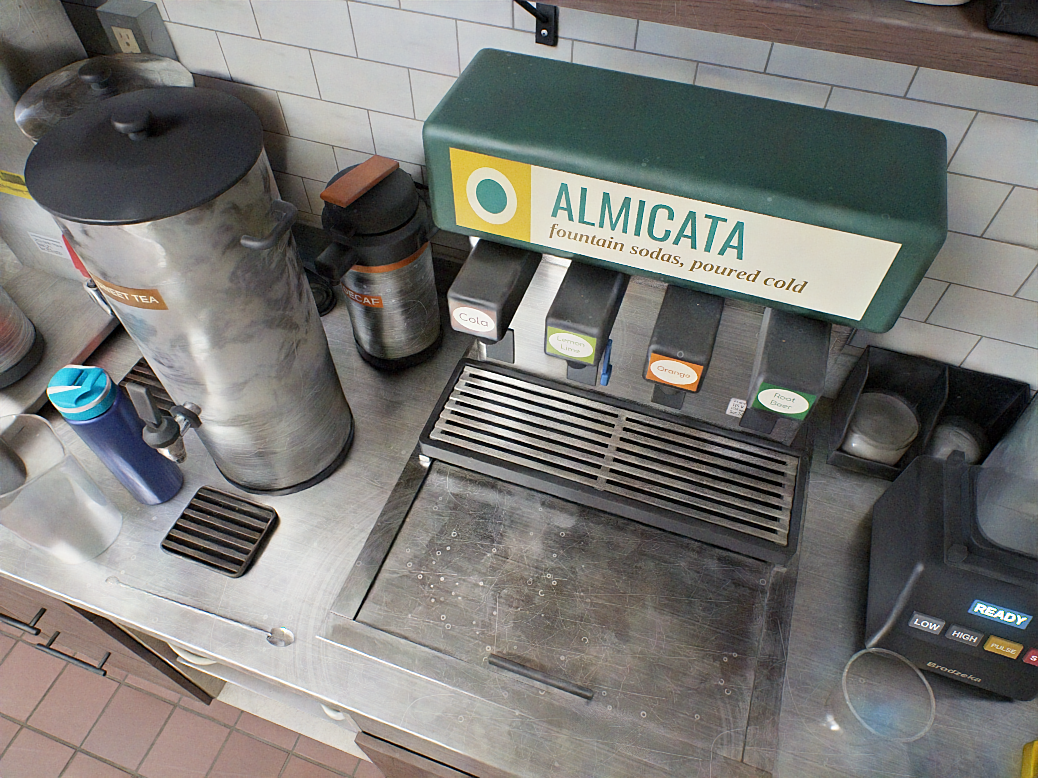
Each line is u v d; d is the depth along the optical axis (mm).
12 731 1698
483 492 1077
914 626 846
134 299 734
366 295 1073
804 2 529
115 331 1264
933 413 1023
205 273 722
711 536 982
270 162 1215
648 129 750
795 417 774
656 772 846
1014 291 932
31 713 1724
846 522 1043
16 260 1373
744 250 737
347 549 1016
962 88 771
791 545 961
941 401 1005
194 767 1653
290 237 824
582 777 843
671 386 805
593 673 919
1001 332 987
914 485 896
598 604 973
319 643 936
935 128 811
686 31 822
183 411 867
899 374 1070
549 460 1042
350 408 1164
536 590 985
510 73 816
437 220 854
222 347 802
